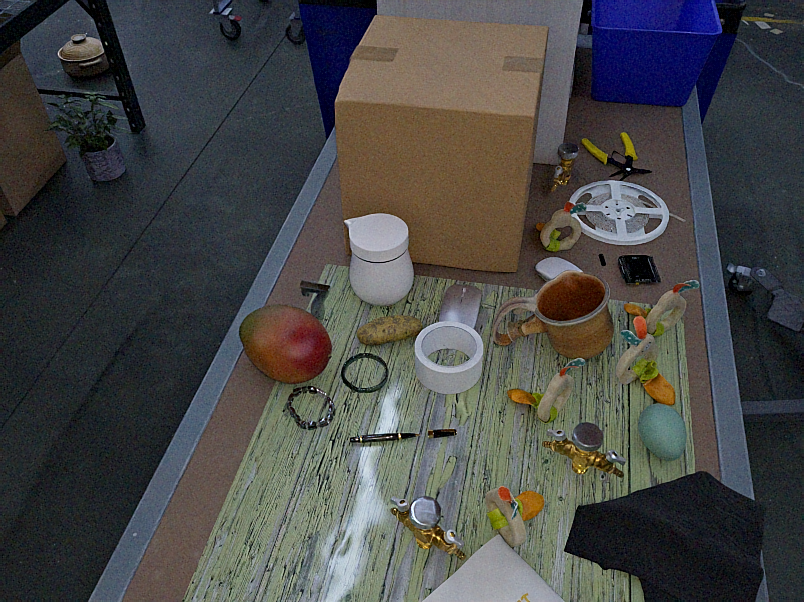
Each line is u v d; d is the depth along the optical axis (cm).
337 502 93.1
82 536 187.2
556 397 96.5
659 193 137.3
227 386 107.2
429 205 114.7
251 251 265.3
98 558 182.8
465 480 94.8
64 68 359.7
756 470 195.1
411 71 110.0
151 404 216.8
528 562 86.7
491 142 104.3
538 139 141.2
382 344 112.0
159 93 350.2
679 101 157.4
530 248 127.1
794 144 303.9
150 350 232.2
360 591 84.8
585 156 146.6
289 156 308.5
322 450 98.7
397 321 110.5
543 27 119.7
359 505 92.7
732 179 287.9
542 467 95.8
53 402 218.5
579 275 107.2
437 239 119.6
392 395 105.0
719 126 315.3
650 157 145.7
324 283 122.2
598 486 93.6
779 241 260.8
